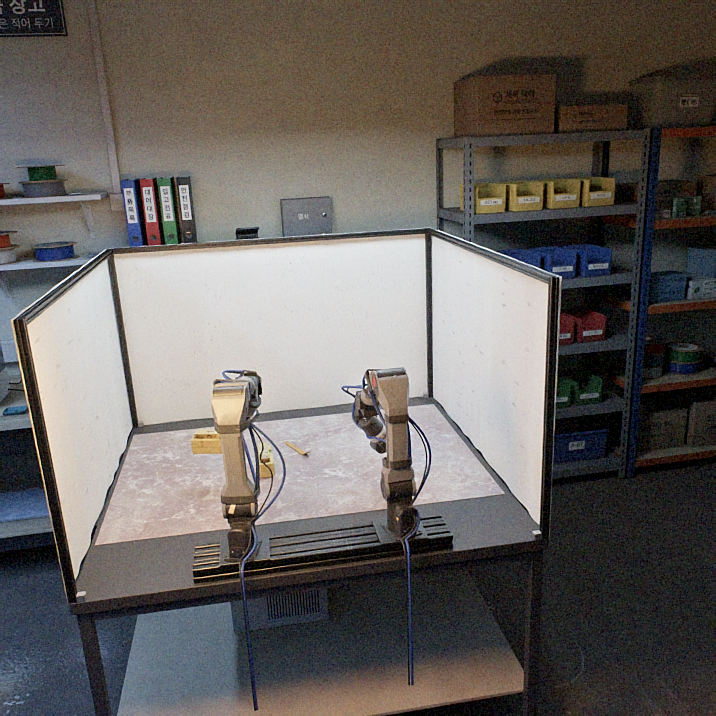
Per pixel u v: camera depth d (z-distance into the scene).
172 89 3.204
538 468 1.893
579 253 3.422
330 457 2.407
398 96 3.406
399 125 3.445
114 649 2.628
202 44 3.176
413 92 3.414
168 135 3.255
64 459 1.782
